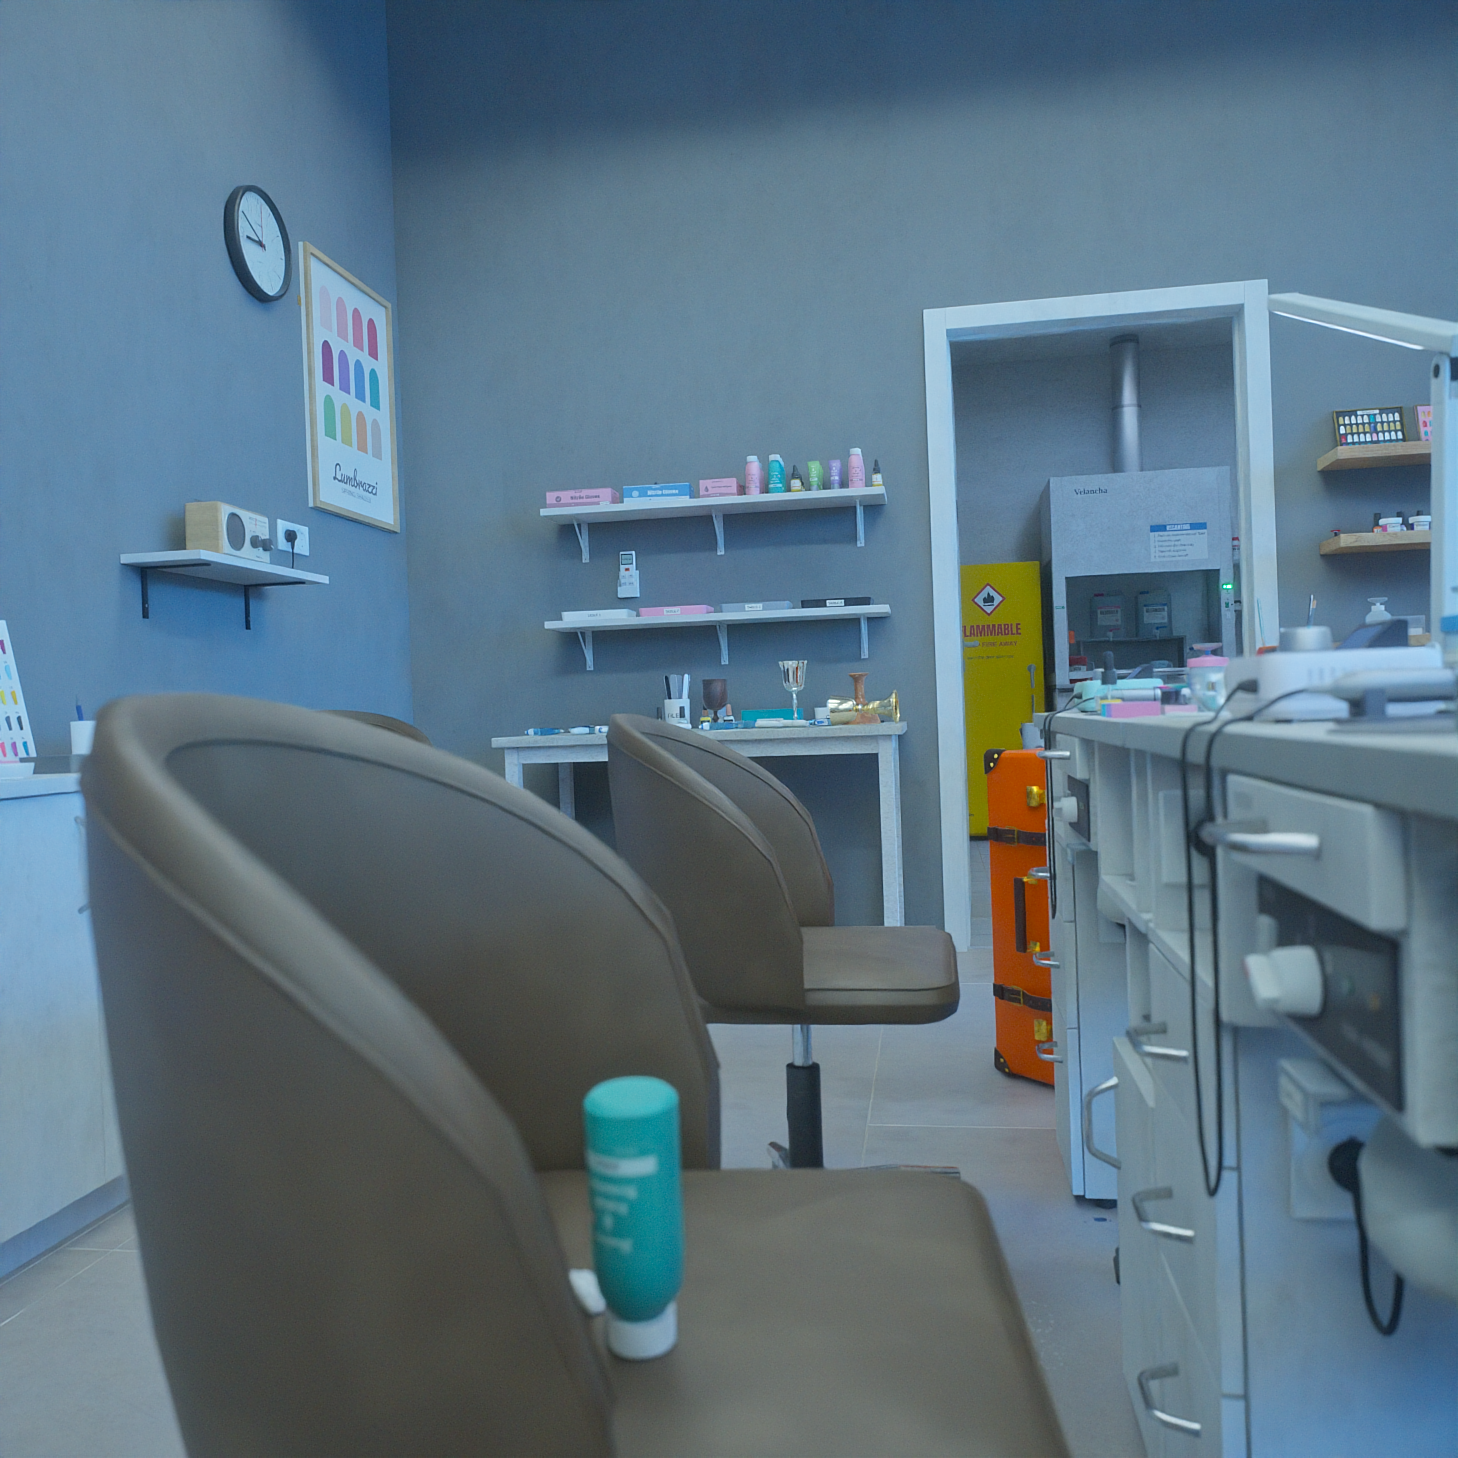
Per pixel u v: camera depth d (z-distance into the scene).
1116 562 6.915
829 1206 0.786
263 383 3.455
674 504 3.992
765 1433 0.550
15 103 2.535
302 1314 0.466
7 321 2.491
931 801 4.077
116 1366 1.597
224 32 3.320
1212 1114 0.922
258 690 3.374
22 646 2.501
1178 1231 1.004
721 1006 1.592
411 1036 0.453
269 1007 0.460
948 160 4.037
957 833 4.052
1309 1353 0.911
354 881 0.822
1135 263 3.945
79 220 2.717
